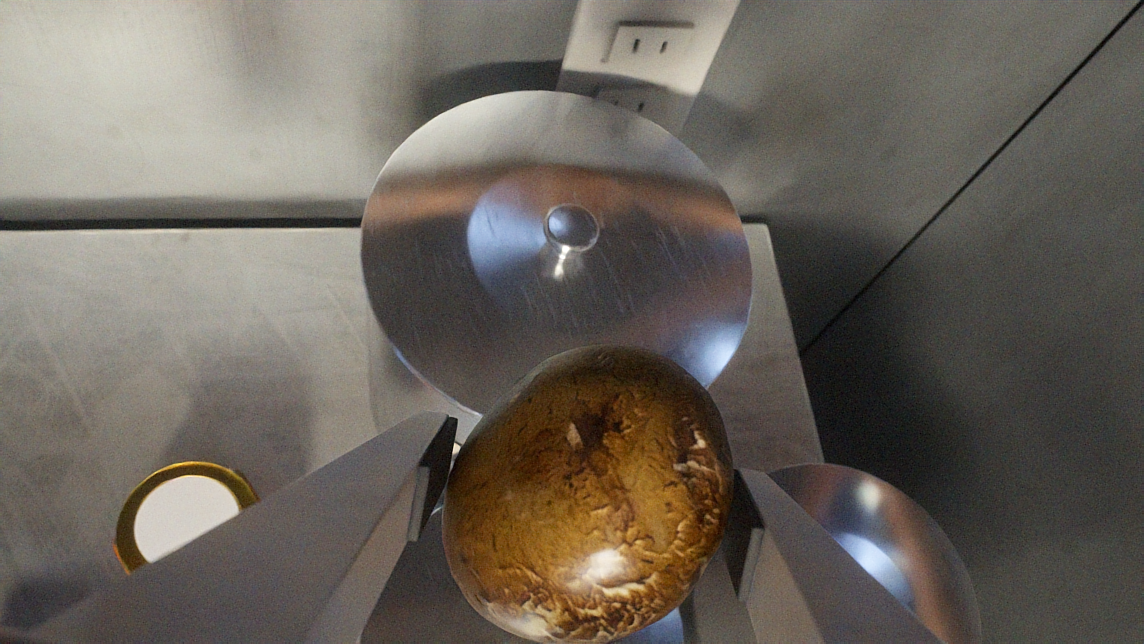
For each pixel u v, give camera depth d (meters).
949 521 0.633
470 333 0.360
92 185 0.490
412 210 0.378
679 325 0.379
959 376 0.616
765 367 0.547
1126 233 0.479
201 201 0.514
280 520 0.126
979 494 0.601
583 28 0.419
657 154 0.414
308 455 0.476
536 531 0.167
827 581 0.141
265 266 0.515
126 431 0.464
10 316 0.477
